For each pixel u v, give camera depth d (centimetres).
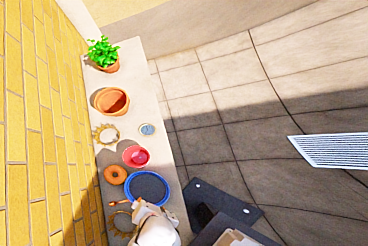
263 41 139.8
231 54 144.9
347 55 126.5
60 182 65.9
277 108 127.7
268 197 120.5
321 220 114.9
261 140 126.7
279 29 139.0
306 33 134.2
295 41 134.5
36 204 53.0
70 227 64.9
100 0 107.0
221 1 118.1
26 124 57.7
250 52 140.7
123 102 99.7
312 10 137.0
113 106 101.6
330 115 121.1
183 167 141.8
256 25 142.6
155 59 168.7
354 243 112.6
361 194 113.7
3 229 41.7
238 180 126.8
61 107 81.0
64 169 70.3
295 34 135.6
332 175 116.2
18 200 47.7
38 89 68.6
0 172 44.8
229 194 127.1
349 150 116.5
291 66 131.3
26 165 53.5
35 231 50.1
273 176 121.4
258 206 121.2
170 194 82.7
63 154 72.3
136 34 136.9
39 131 62.8
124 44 108.0
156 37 141.5
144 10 116.2
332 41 129.9
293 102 126.2
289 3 132.8
